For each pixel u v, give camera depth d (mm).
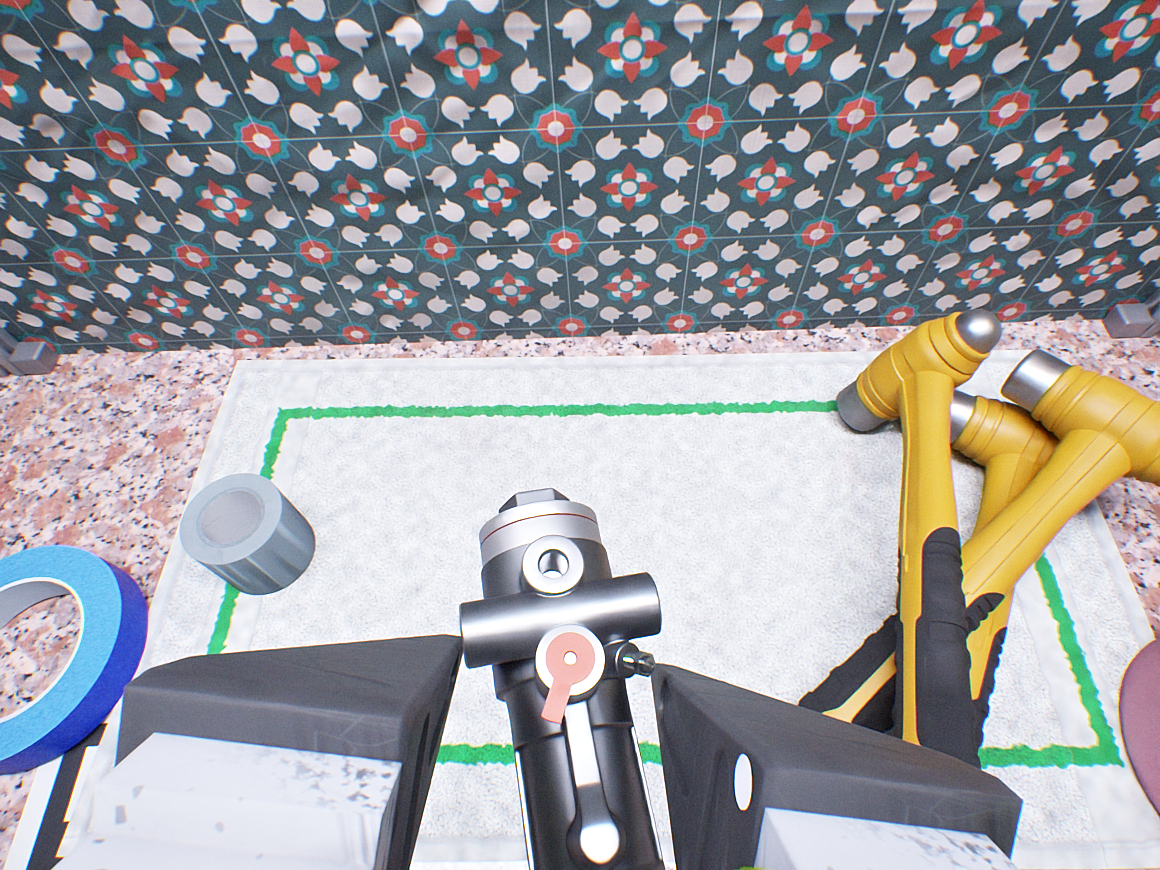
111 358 505
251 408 471
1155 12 312
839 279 454
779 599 387
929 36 319
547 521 121
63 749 355
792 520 412
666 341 495
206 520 374
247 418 467
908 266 444
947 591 299
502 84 336
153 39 315
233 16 307
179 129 354
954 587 300
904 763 71
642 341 496
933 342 372
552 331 494
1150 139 367
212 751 60
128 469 453
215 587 402
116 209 397
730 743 77
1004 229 419
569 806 101
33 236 413
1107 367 469
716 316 483
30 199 390
